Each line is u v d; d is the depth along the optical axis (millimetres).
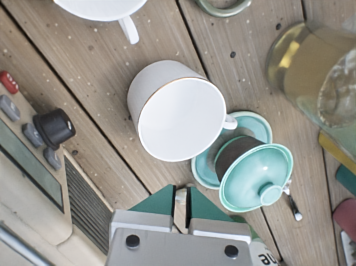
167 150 312
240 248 137
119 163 354
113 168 354
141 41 290
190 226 154
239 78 355
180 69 280
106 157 343
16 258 203
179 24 296
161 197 177
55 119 255
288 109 412
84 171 329
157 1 277
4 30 245
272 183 343
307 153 478
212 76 340
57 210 207
